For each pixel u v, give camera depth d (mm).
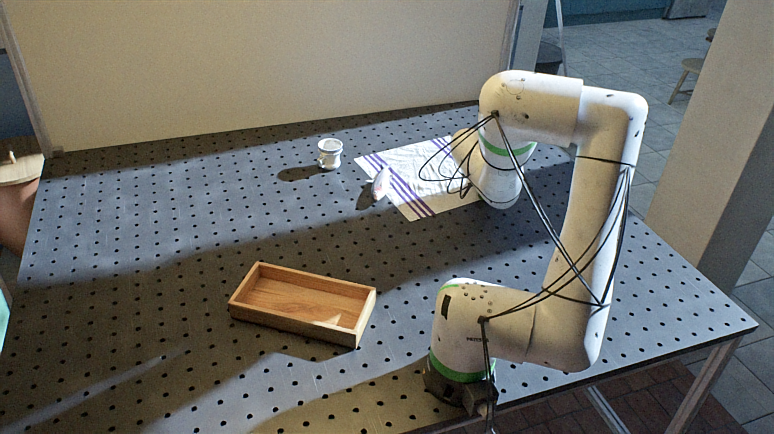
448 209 1710
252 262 1492
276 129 2068
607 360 1274
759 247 3069
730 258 2226
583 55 5258
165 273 1447
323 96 2092
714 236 2093
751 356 2457
